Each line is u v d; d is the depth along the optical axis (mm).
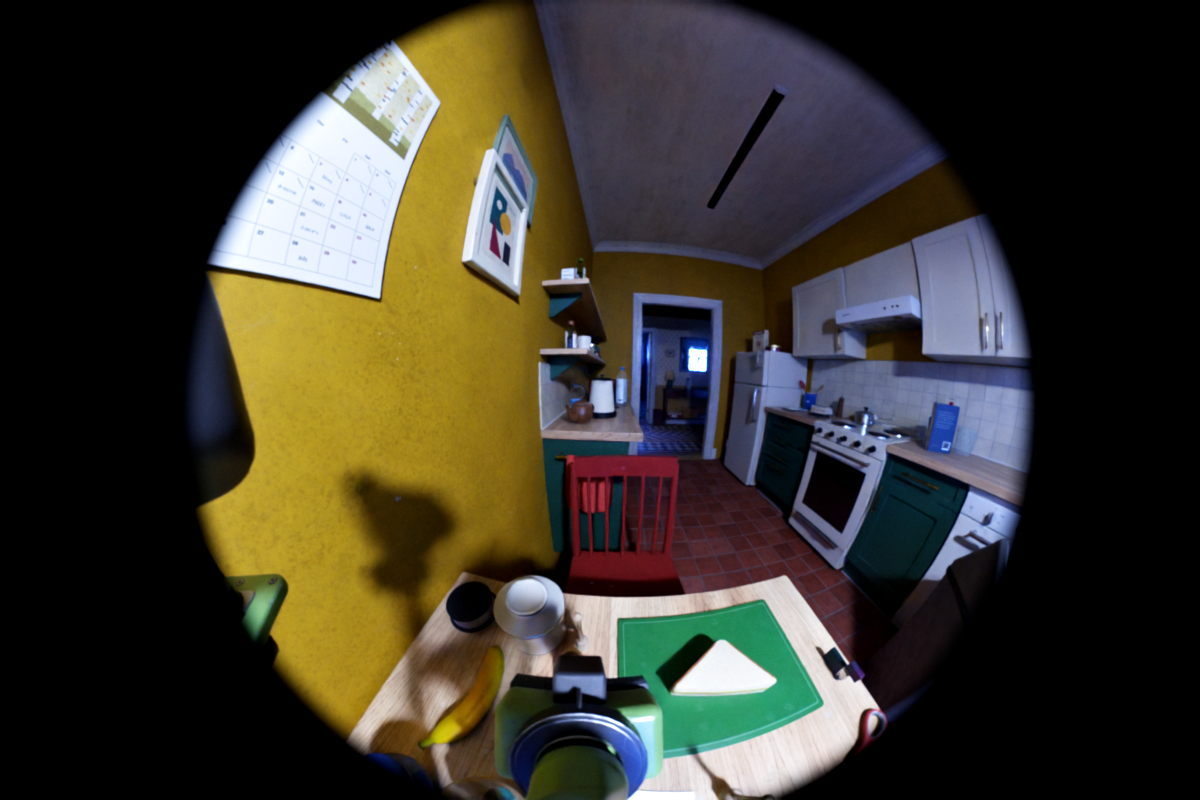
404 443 257
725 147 791
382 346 210
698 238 2021
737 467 2144
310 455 111
